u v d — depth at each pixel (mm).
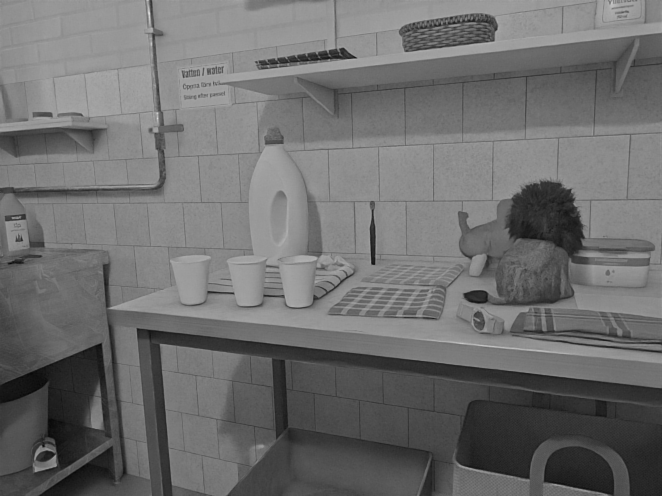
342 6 1390
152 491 1087
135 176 1750
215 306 995
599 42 957
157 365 1052
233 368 1712
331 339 824
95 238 1865
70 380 2032
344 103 1425
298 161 1506
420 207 1386
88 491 1883
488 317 769
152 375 1039
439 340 760
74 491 1886
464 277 1174
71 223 1900
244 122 1555
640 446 1165
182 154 1661
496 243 1166
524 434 1263
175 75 1626
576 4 1176
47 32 1811
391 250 1436
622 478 892
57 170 1887
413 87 1346
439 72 1212
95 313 1765
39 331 1566
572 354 687
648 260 1017
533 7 1214
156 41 1640
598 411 1192
